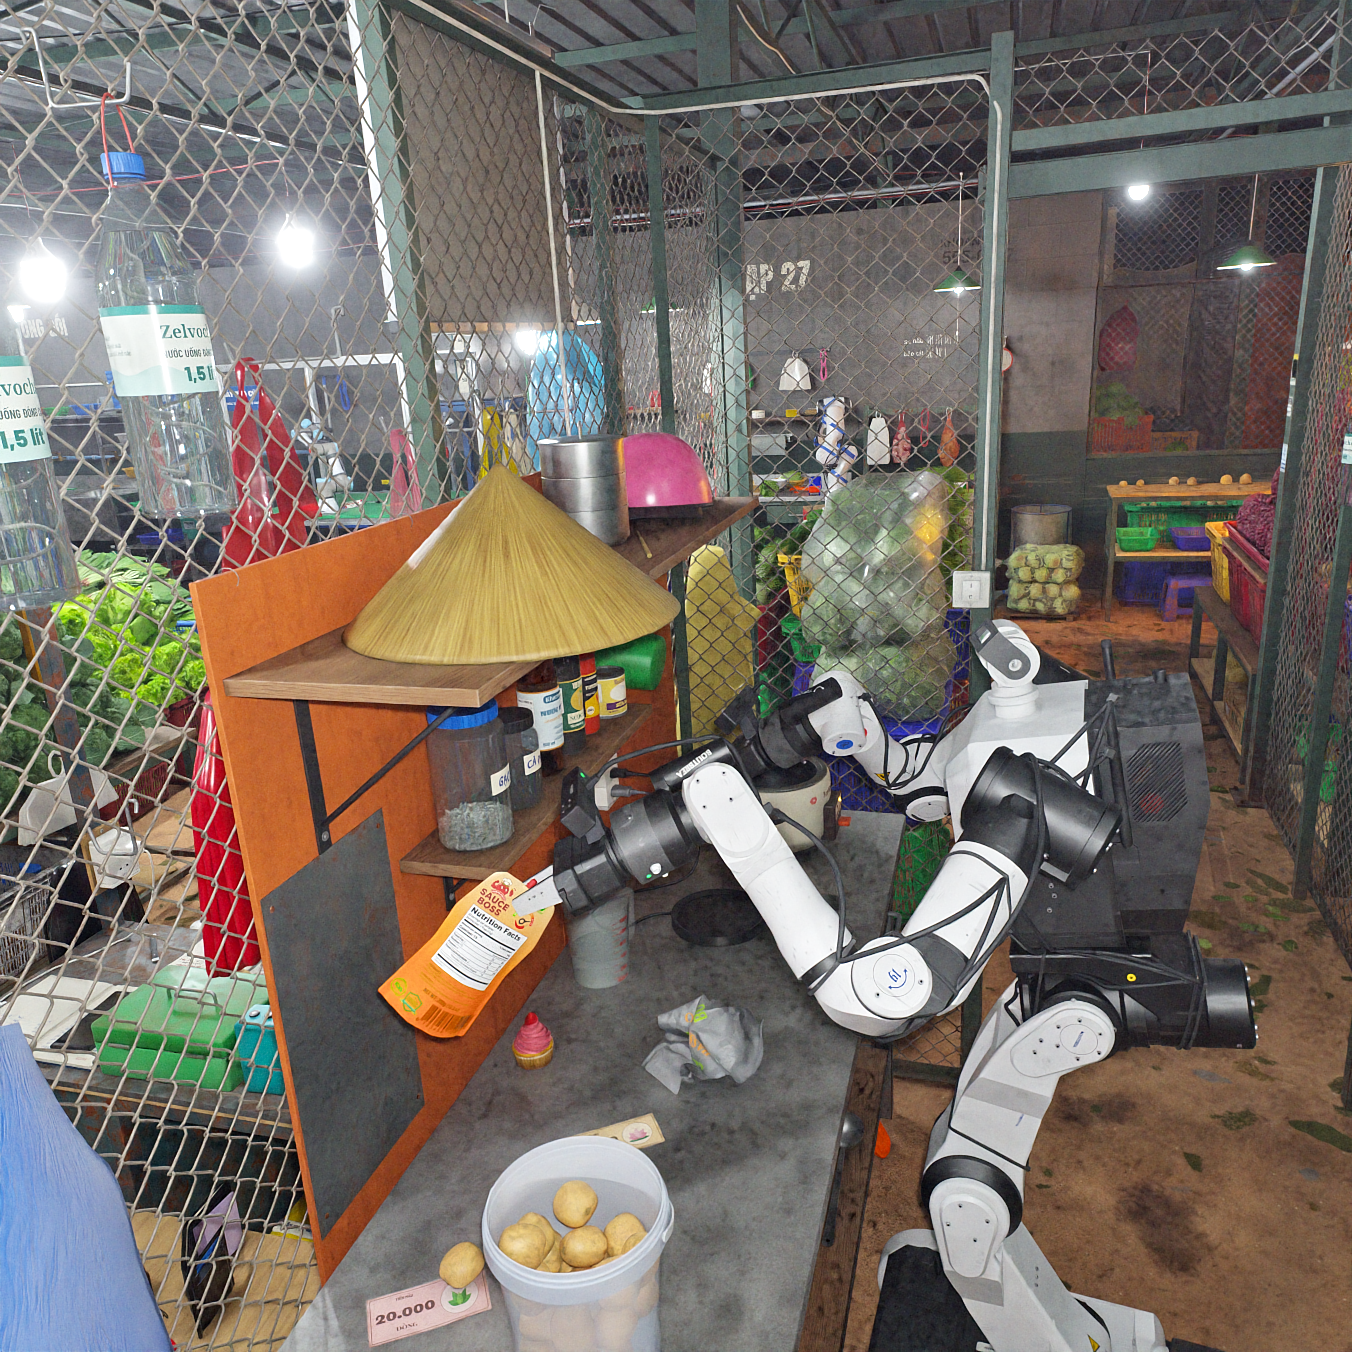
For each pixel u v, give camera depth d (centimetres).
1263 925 335.9
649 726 255.6
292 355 884.4
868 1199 239.4
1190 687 136.2
